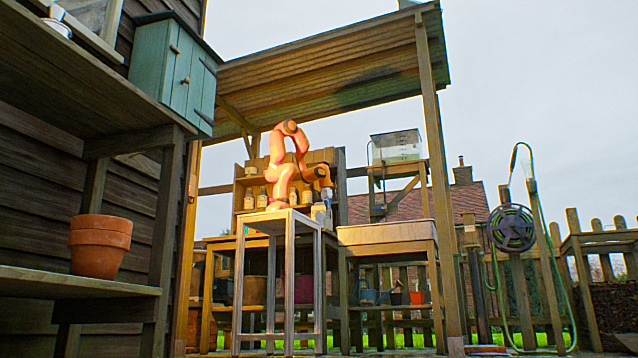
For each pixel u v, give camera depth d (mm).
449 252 2700
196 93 1938
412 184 3671
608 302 2842
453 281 2638
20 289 996
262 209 3640
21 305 1274
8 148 1295
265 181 4092
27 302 1294
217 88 4101
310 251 3738
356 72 4035
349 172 4280
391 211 3623
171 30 1817
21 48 1009
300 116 4714
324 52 3736
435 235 3085
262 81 4054
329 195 3236
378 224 3069
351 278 4104
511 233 2954
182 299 3202
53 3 1501
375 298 3196
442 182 2857
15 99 1226
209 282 3375
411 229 2993
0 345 1206
